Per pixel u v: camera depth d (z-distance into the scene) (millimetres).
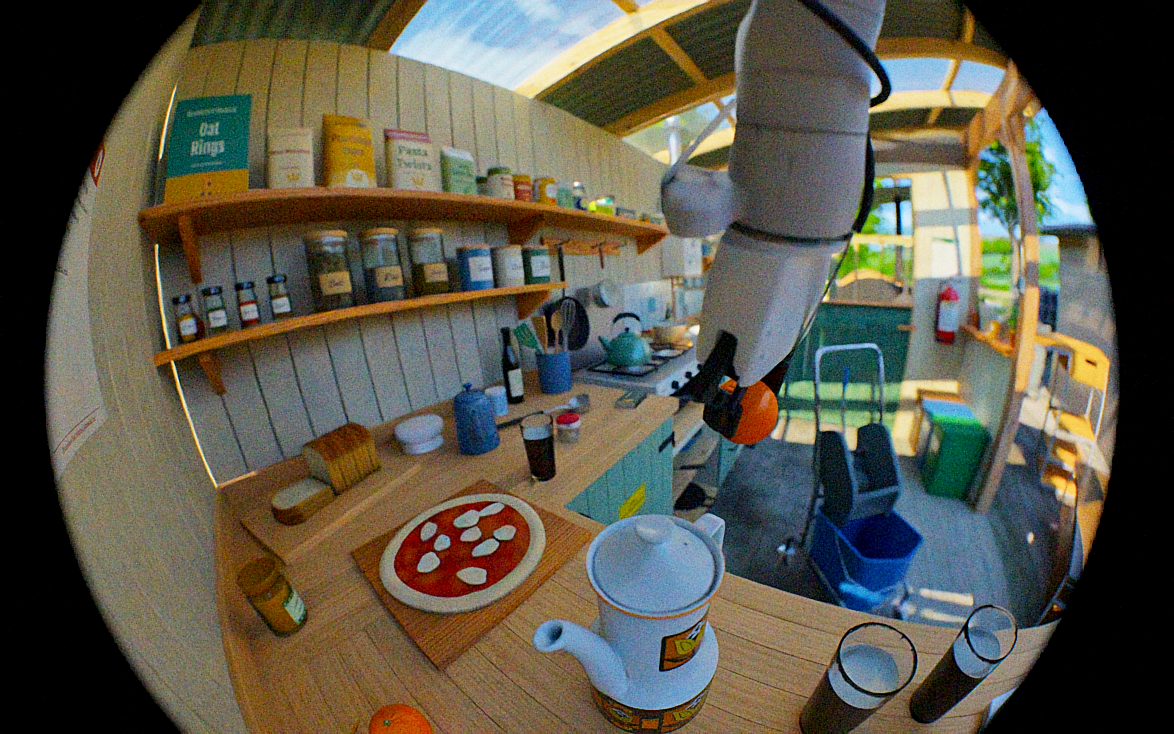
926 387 1961
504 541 492
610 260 1729
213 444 566
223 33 355
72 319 87
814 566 1090
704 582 200
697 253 2248
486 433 819
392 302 723
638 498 976
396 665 305
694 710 220
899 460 1890
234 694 166
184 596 198
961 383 1723
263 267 625
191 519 335
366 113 731
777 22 90
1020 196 744
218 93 404
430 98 864
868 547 1114
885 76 84
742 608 356
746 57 115
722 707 245
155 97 181
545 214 1077
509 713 260
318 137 653
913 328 1927
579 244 1488
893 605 897
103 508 105
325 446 609
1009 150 702
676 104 1431
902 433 2144
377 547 488
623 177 1743
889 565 813
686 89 1374
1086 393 1191
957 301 1594
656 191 2057
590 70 1245
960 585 884
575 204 1221
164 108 267
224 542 419
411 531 519
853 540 1187
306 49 536
